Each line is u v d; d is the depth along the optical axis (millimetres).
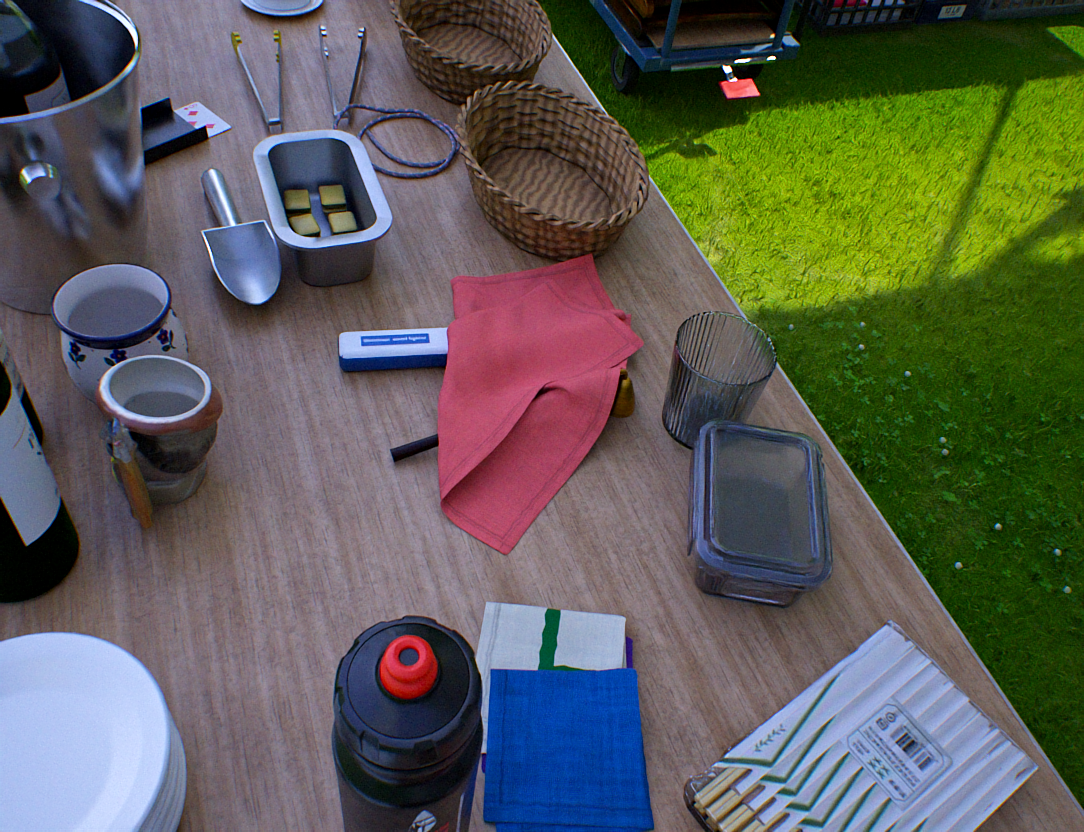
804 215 2396
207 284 890
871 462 1883
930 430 1962
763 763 632
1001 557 1747
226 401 803
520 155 1078
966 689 714
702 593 739
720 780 623
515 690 652
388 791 444
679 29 2546
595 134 1049
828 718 659
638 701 652
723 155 2526
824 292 2209
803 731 650
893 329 2154
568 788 623
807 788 625
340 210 966
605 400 805
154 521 720
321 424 799
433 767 426
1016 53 3136
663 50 2453
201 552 708
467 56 1203
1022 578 1746
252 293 866
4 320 830
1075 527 1841
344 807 494
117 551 699
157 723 546
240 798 599
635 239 1014
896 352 2105
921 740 656
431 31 1231
